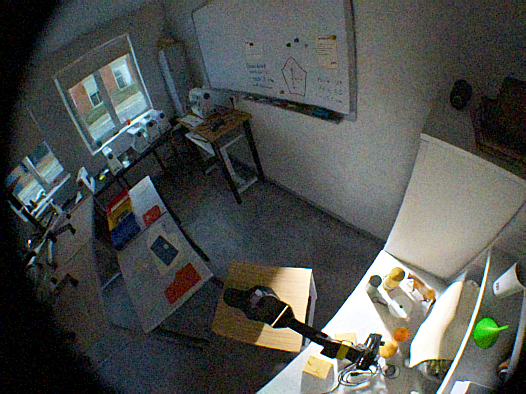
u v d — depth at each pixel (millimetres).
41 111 1024
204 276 949
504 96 347
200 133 1802
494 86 537
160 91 2450
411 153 1063
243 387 877
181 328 1238
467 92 565
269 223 2076
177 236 1159
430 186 584
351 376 517
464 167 461
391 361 532
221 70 1790
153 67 2197
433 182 568
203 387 836
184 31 1866
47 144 1272
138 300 795
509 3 289
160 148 2792
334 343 456
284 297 934
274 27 1114
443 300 524
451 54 610
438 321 439
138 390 659
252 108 1885
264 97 1610
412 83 832
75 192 1724
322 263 1688
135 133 1944
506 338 223
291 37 1094
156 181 2835
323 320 1300
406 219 739
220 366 1007
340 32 889
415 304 707
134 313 1269
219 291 1546
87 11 772
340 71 1048
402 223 767
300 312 863
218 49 1618
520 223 345
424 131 514
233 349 1135
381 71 907
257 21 1156
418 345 444
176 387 787
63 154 1453
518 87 288
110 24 1374
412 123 958
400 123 1010
